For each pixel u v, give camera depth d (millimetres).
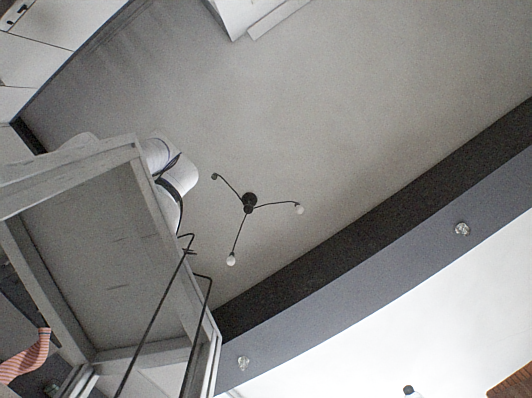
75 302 564
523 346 2752
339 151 2209
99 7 1285
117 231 518
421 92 2074
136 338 586
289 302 2011
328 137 2181
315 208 2335
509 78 2022
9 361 807
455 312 2619
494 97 2065
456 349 2753
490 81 2033
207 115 2147
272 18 1925
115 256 532
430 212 1808
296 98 2107
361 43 1989
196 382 450
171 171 1257
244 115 2145
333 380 2856
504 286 2539
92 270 542
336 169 2247
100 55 2024
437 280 2516
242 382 2170
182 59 2037
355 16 1937
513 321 2658
